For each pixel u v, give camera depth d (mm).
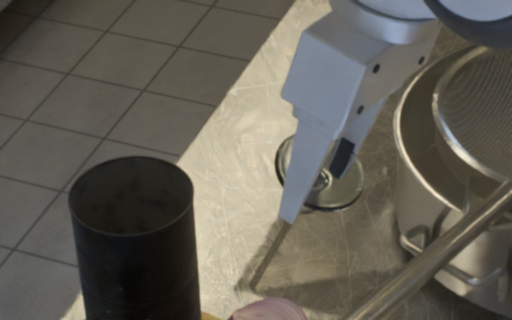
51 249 2791
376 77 822
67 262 2759
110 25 3459
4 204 2909
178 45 3379
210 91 3220
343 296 1320
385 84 849
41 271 2740
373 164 1481
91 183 1141
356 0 812
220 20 3465
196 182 1442
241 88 1576
